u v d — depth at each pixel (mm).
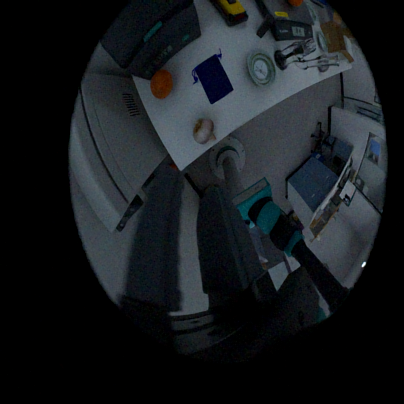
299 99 1047
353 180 680
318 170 1165
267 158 1373
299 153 1463
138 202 174
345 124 767
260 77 195
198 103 211
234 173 826
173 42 103
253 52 155
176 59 151
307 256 166
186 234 737
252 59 171
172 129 222
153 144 293
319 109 1141
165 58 128
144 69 102
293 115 1146
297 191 1255
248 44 160
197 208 1139
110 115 100
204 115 225
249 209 491
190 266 555
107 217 84
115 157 115
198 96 203
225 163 1017
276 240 315
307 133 1316
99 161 63
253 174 1448
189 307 270
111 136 106
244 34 146
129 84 178
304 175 1334
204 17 110
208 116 228
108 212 77
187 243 686
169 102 193
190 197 1100
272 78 191
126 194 128
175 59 150
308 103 1081
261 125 1152
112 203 81
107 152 90
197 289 444
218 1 79
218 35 142
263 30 122
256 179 1501
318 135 1387
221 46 158
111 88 90
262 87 196
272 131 1208
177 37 98
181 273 438
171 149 243
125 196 124
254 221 449
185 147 249
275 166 1467
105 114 81
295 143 1355
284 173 1581
